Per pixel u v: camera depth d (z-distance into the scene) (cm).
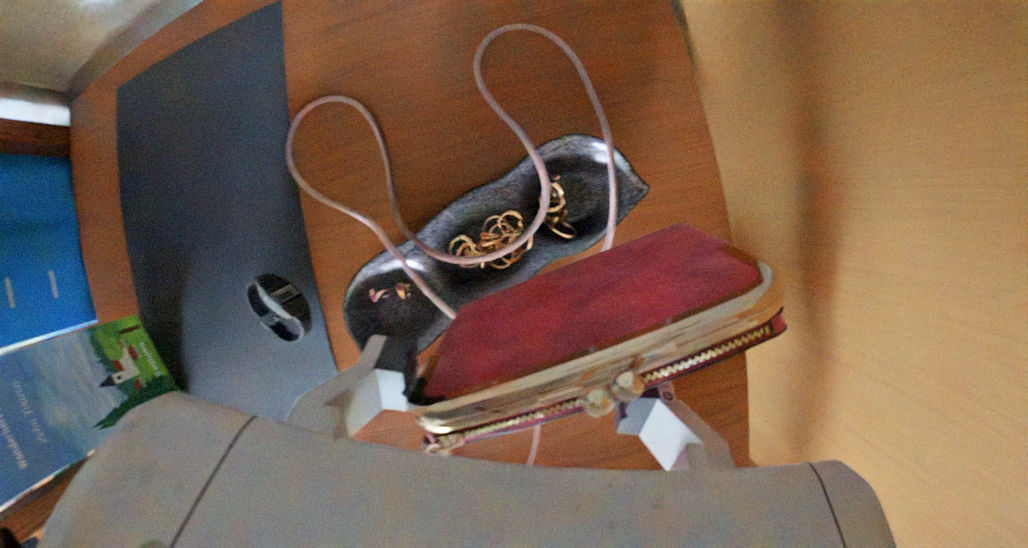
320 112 33.6
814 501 6.9
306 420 9.2
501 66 32.4
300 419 9.1
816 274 39.5
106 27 32.6
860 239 31.4
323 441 8.0
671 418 10.6
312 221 34.8
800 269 42.7
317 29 32.5
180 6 37.7
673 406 10.9
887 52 22.7
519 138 33.1
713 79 58.0
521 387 10.2
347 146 33.9
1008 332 14.0
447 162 33.7
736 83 51.3
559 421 36.1
